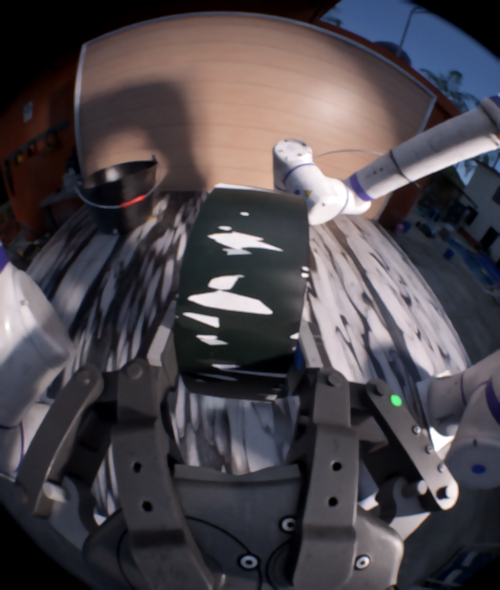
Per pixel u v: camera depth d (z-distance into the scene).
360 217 1.134
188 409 0.323
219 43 0.270
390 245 0.980
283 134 0.718
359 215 1.154
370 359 0.479
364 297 0.628
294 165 0.380
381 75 0.397
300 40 0.285
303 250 0.072
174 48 0.233
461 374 0.360
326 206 0.376
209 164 0.795
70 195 0.740
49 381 0.136
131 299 0.433
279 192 0.093
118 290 0.438
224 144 0.723
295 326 0.071
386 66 0.340
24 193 0.728
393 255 0.906
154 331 0.071
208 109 0.559
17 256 0.907
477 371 0.300
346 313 0.562
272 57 0.370
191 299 0.066
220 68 0.391
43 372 0.120
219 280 0.066
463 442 0.168
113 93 0.312
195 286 0.065
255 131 0.692
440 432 0.347
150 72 0.304
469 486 0.133
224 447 0.295
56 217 1.229
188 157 0.738
